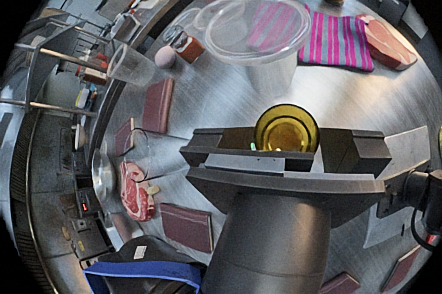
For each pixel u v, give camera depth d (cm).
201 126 28.9
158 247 7.6
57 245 60.5
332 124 18.6
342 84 17.6
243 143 12.9
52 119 167.6
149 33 58.5
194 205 28.9
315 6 17.9
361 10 11.7
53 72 119.8
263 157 6.3
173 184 31.7
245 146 13.5
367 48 12.6
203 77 29.5
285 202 5.0
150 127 33.8
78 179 141.2
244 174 6.0
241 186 5.7
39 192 77.9
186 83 31.5
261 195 5.7
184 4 54.4
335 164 8.1
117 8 66.6
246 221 5.2
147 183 35.8
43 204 76.4
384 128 13.8
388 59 10.2
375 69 13.8
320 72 19.3
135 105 41.5
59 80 149.1
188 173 7.0
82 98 53.8
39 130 119.2
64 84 169.5
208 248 25.1
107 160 41.9
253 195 6.0
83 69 92.6
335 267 15.0
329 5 16.1
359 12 12.3
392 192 11.0
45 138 133.2
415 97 8.3
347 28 13.8
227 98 26.7
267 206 5.2
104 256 5.4
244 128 13.1
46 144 132.2
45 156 121.0
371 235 12.3
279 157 6.0
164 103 32.0
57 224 85.0
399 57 7.8
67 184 139.5
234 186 6.0
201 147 8.1
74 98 220.5
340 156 7.2
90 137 60.8
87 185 165.2
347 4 13.4
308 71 20.3
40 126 124.2
